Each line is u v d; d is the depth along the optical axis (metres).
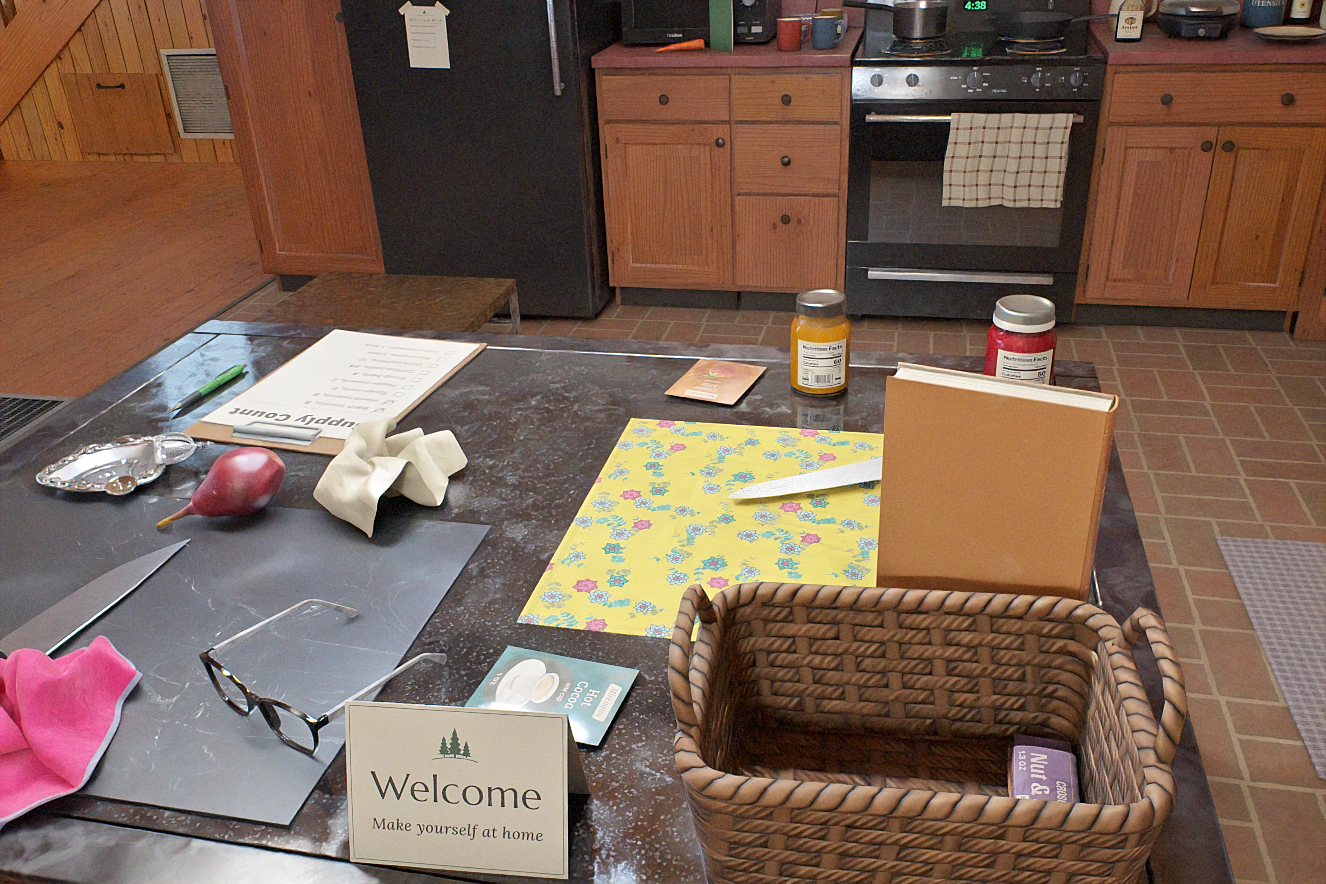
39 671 0.798
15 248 5.247
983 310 3.808
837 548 0.998
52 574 1.011
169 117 6.611
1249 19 3.656
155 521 1.088
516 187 3.847
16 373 3.884
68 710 0.805
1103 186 3.569
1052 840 0.576
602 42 3.900
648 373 1.359
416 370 1.385
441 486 1.094
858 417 1.230
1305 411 3.222
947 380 0.775
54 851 0.723
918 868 0.604
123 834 0.733
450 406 1.299
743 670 0.769
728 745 0.735
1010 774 0.720
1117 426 3.189
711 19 3.703
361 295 3.122
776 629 0.758
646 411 1.265
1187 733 0.775
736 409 1.260
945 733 0.766
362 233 4.234
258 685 0.860
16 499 1.139
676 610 0.926
